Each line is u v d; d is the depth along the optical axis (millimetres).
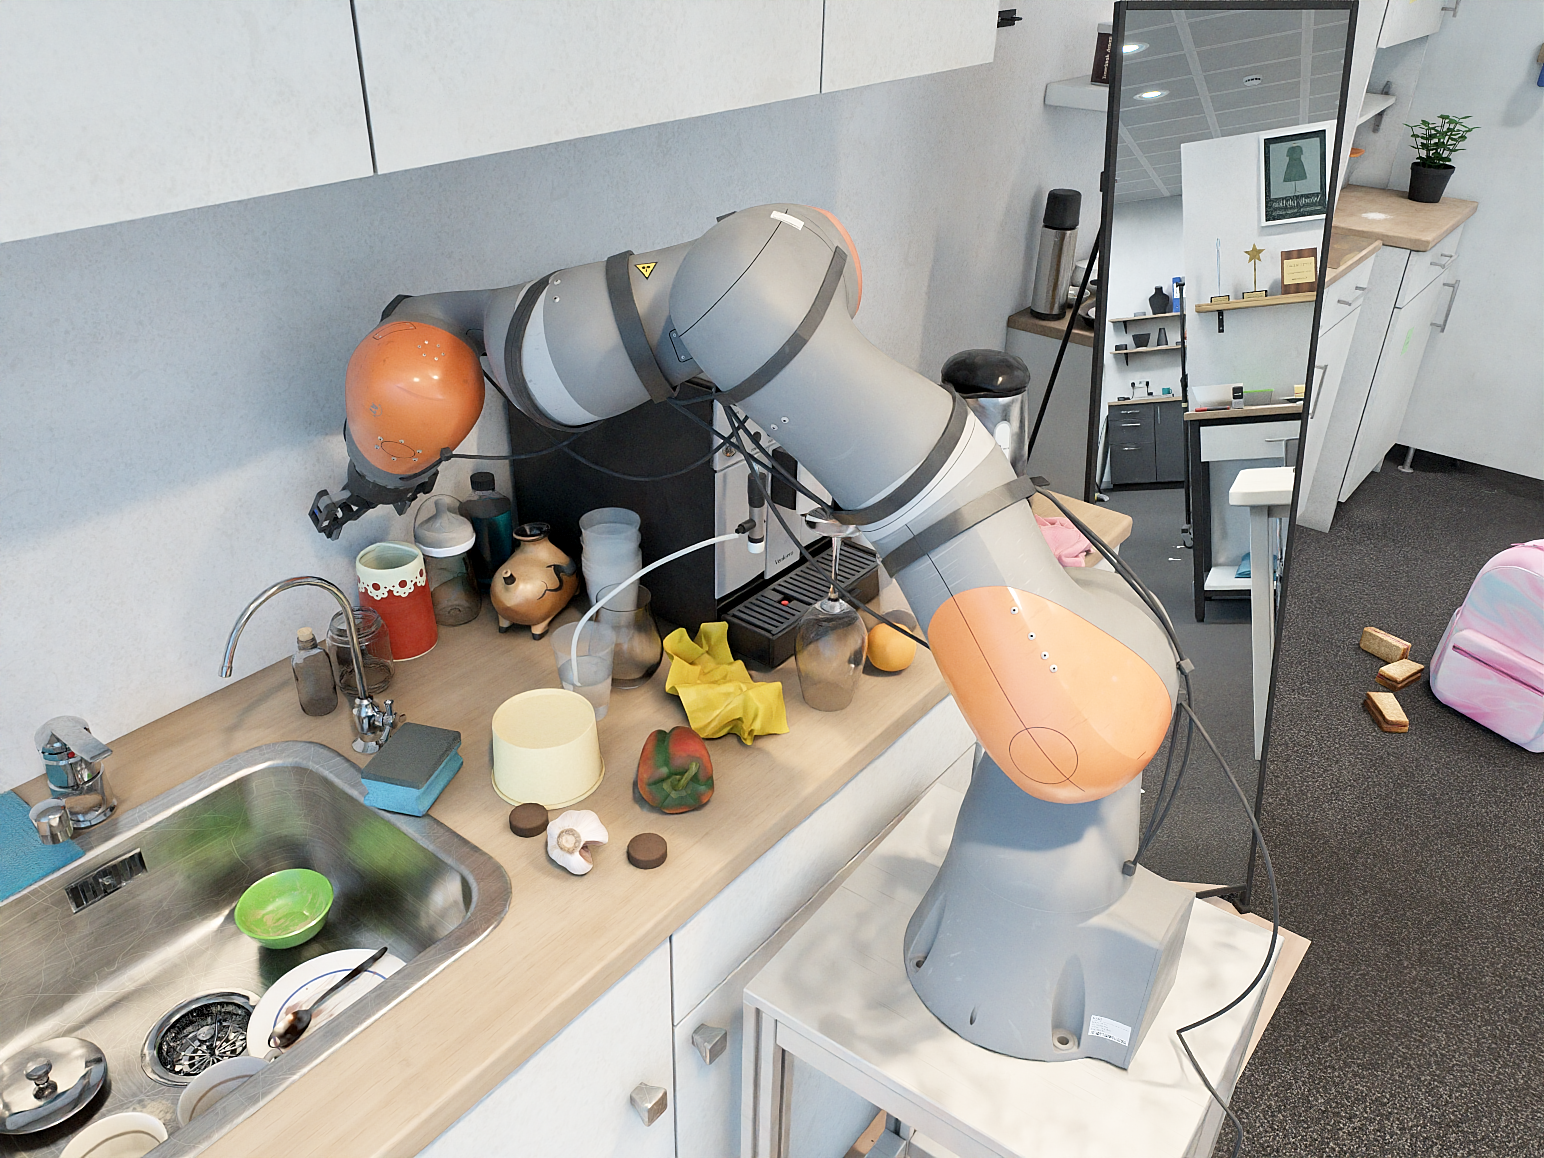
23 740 1202
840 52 1366
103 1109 1069
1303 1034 2089
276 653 1407
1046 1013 1113
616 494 1454
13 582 1143
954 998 1148
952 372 1638
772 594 1466
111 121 790
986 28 1592
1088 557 1678
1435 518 3823
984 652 951
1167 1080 1112
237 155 863
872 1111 1767
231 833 1243
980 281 2474
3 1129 1032
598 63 1095
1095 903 1079
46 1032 1128
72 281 1096
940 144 2179
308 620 1427
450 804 1200
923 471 948
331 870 1291
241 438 1280
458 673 1396
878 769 1372
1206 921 1284
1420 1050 2065
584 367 1023
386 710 1249
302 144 898
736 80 1246
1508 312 3754
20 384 1090
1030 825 1086
